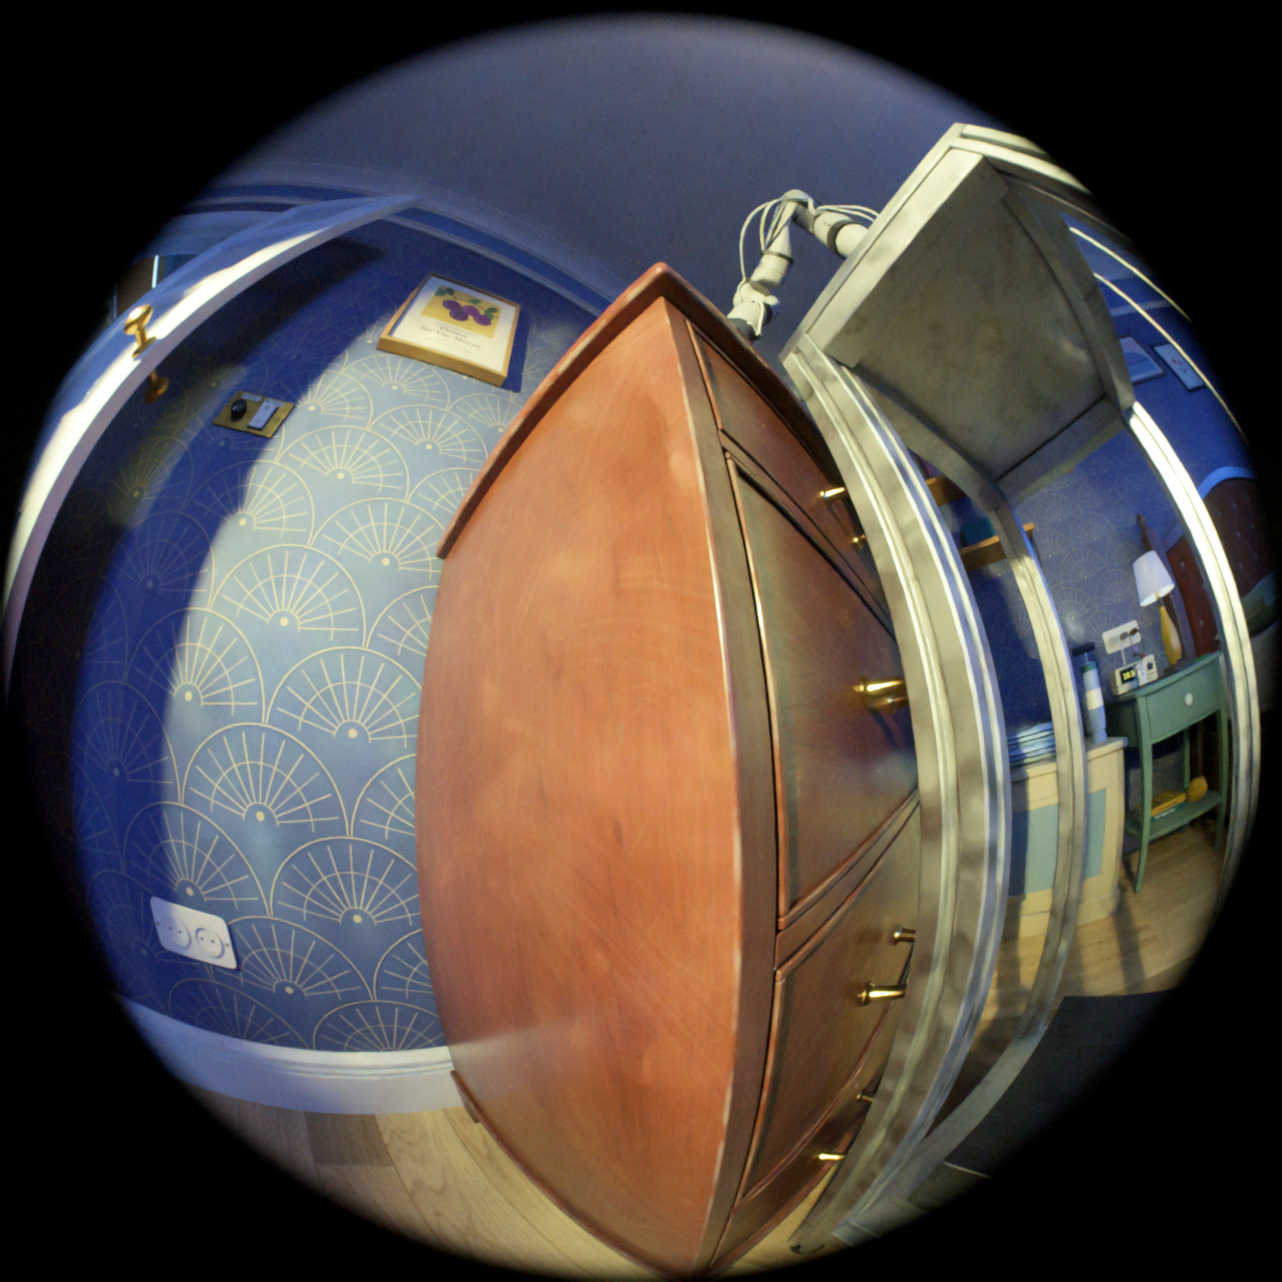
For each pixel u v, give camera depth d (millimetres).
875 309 160
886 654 317
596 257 1130
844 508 383
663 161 604
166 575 206
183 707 215
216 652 268
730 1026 66
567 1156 75
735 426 181
